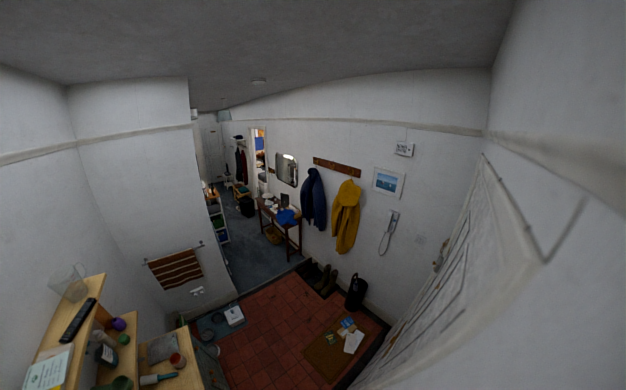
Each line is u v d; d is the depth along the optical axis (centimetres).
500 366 5.5
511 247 12.4
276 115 239.1
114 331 43.5
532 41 13.4
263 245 280.4
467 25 33.0
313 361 109.9
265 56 83.9
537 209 11.0
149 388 39.2
